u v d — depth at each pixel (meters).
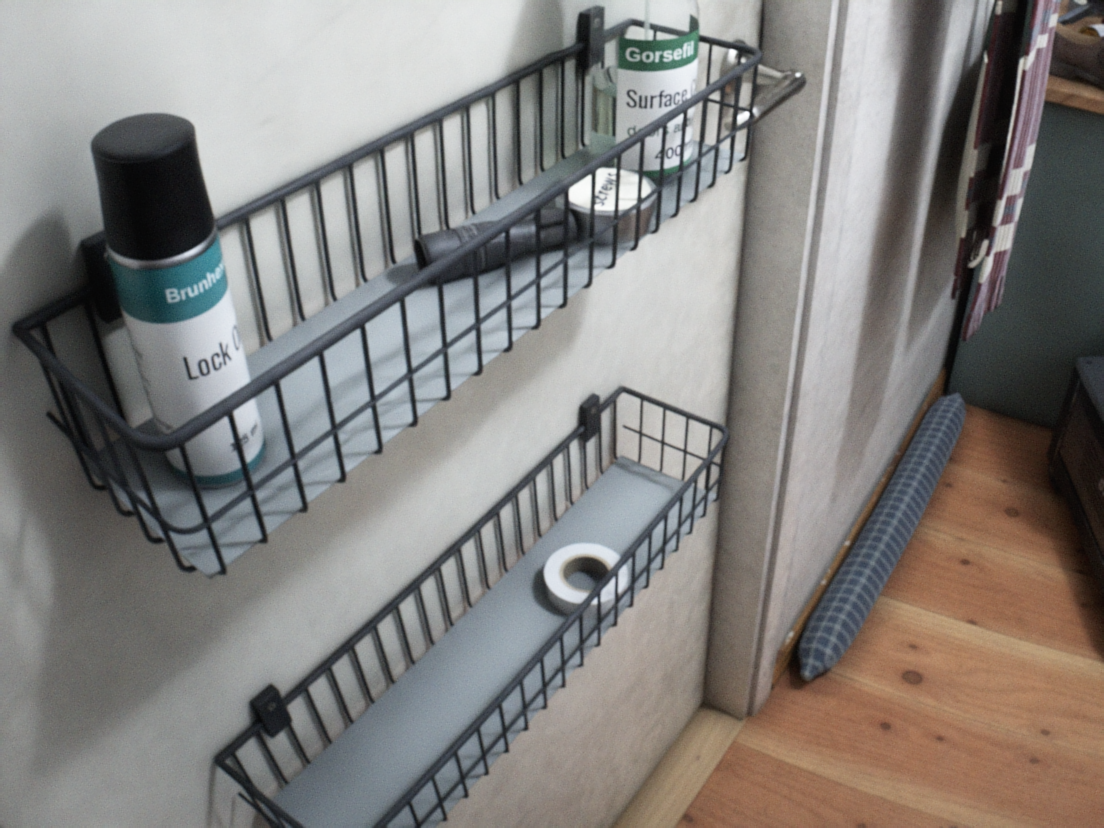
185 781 0.392
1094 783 1.150
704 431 1.016
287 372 0.314
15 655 0.296
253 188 0.416
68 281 0.325
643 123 0.598
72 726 0.322
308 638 0.487
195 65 0.373
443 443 0.590
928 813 1.116
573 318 0.714
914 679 1.357
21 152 0.299
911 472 1.722
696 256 0.895
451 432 0.597
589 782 0.945
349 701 0.529
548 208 0.586
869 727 1.266
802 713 1.288
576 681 0.854
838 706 1.303
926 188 1.432
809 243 0.977
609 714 0.954
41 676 0.308
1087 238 1.819
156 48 0.352
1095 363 1.704
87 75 0.323
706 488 0.751
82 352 0.334
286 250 0.441
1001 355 1.969
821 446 1.236
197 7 0.368
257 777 0.448
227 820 0.422
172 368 0.313
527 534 0.712
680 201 0.609
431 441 0.578
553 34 0.616
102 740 0.339
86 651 0.335
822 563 1.455
